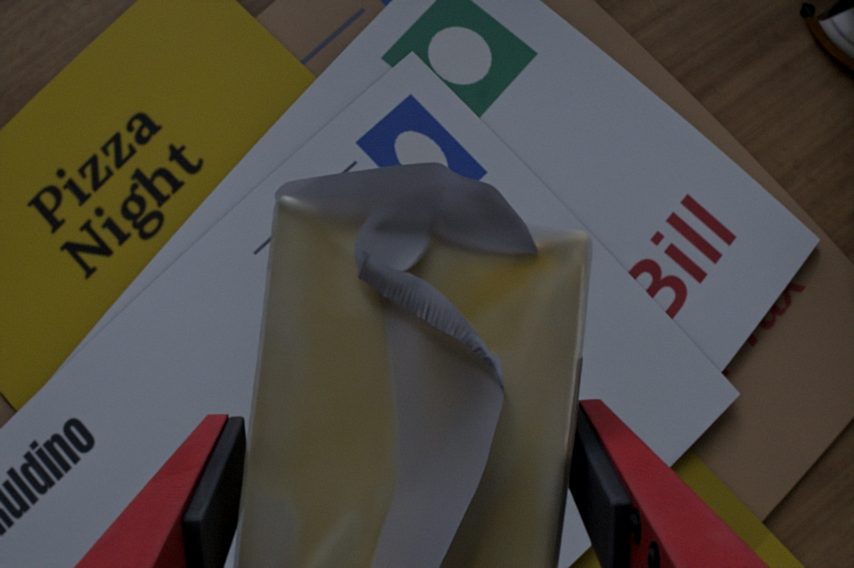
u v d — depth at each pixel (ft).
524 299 0.372
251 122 0.776
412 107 0.773
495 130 0.775
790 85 0.805
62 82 0.776
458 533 0.361
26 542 0.716
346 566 0.358
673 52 0.805
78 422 0.731
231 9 0.789
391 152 0.768
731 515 0.744
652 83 0.794
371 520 0.360
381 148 0.768
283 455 0.362
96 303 0.751
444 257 0.373
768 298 0.764
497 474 0.364
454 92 0.779
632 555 0.330
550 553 0.362
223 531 0.364
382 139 0.769
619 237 0.766
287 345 0.365
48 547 0.716
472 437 0.355
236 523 0.393
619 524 0.331
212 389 0.738
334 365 0.366
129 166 0.768
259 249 0.754
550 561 0.362
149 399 0.735
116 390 0.735
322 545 0.358
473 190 0.371
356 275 0.371
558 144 0.775
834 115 0.802
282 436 0.363
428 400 0.366
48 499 0.721
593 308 0.756
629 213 0.769
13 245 0.756
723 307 0.761
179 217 0.763
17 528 0.717
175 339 0.742
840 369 0.766
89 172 0.766
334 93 0.775
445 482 0.354
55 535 0.717
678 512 0.310
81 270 0.755
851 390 0.764
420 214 0.368
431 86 0.776
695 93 0.800
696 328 0.758
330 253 0.372
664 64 0.803
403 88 0.775
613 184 0.772
